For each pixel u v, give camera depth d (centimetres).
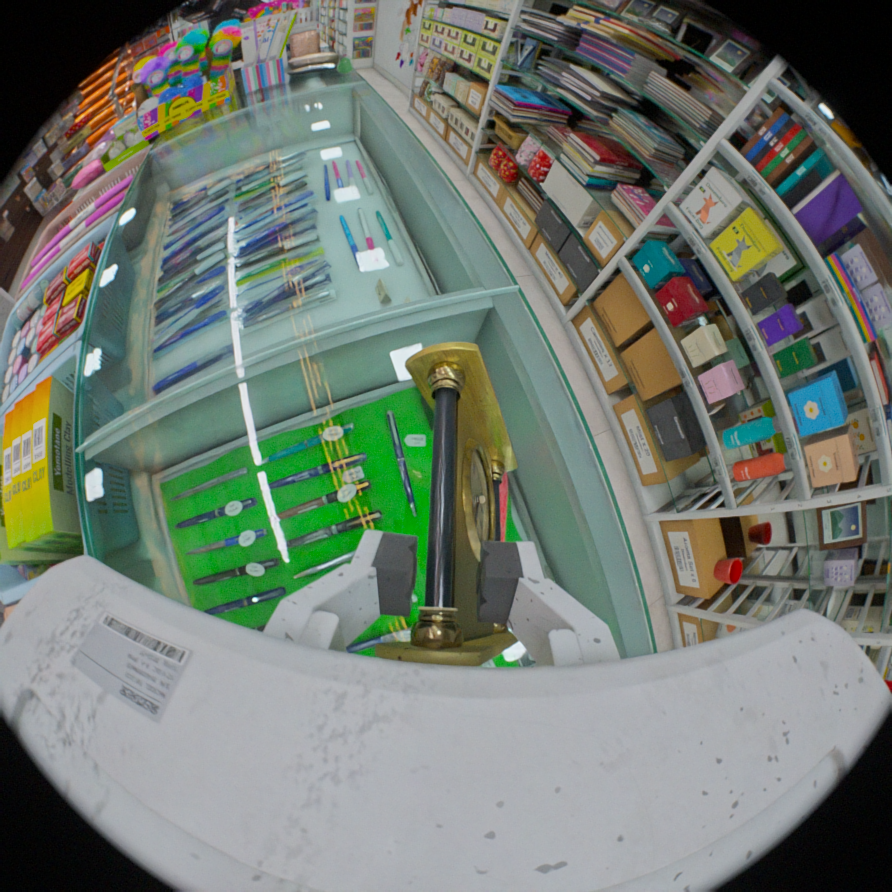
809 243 29.6
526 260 140.3
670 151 56.4
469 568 11.8
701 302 75.8
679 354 83.3
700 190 51.5
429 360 12.2
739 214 47.9
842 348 38.4
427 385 13.5
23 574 18.3
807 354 43.4
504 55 70.4
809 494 48.9
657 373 97.6
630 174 81.0
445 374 11.9
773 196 31.8
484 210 146.4
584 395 130.8
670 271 76.4
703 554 98.8
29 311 23.2
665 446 104.2
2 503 14.5
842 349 38.5
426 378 13.1
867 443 35.9
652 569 120.3
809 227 29.9
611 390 124.0
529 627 7.2
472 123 122.7
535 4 39.8
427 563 9.2
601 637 5.5
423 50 109.5
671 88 35.8
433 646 7.6
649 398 105.4
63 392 21.3
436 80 119.1
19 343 23.8
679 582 112.4
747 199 42.9
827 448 43.2
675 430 97.3
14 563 14.9
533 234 128.4
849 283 25.2
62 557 25.5
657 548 118.6
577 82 57.9
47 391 18.1
